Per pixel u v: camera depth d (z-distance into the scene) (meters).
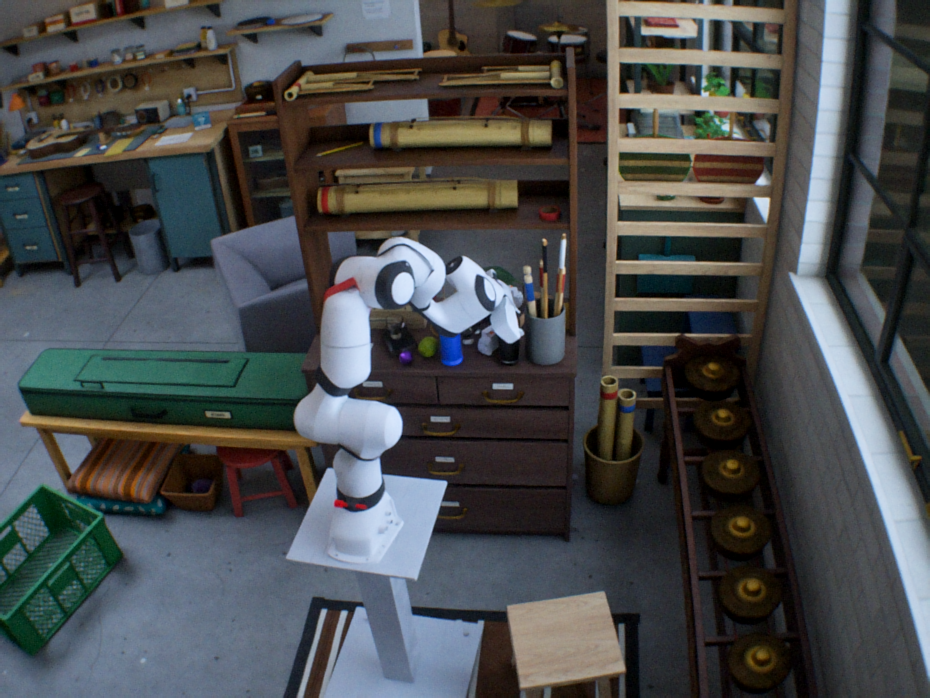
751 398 2.696
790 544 2.370
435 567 2.821
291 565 2.861
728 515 2.184
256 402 2.772
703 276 3.353
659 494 3.030
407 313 2.636
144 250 4.743
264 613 2.674
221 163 4.575
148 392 2.829
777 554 2.186
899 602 1.452
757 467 2.333
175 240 4.680
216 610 2.687
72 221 4.675
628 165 2.600
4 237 4.844
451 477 2.738
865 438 1.769
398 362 2.520
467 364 2.486
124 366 2.959
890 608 1.496
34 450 3.475
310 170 2.344
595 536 2.884
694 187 2.569
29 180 4.533
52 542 2.968
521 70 2.227
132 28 4.534
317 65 2.366
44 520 2.950
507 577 2.759
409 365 2.503
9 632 2.444
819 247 2.342
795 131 2.349
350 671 2.439
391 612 2.166
